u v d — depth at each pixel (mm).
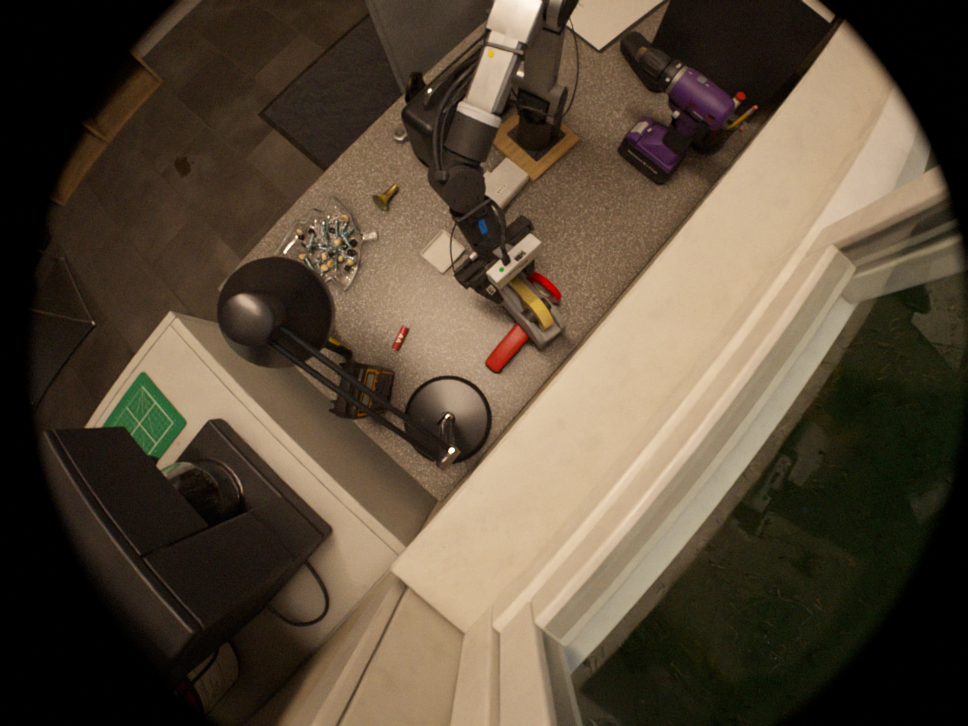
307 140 1648
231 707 588
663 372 384
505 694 237
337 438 787
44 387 1519
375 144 863
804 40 622
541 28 465
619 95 875
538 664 237
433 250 835
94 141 1658
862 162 365
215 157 1652
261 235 1611
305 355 478
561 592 288
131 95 1682
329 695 212
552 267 833
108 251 1610
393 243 839
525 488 373
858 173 364
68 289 1567
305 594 613
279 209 1624
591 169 855
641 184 852
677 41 814
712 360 351
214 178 1641
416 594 365
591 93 876
